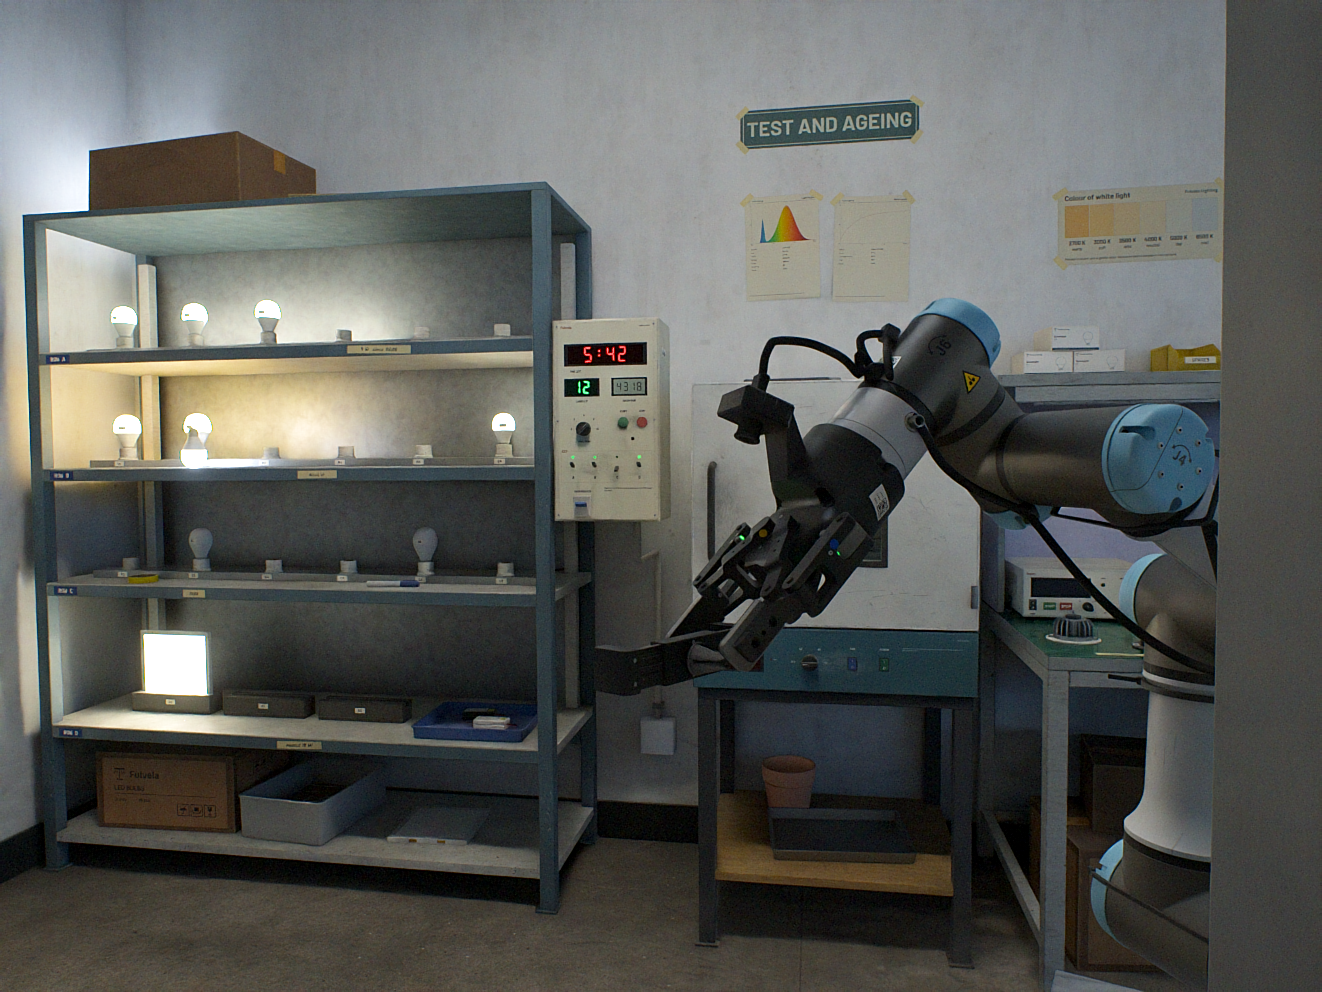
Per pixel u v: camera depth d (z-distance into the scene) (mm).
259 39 2830
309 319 2812
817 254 2566
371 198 2286
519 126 2699
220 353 2376
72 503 2706
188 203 2434
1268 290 164
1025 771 2531
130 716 2589
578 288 2634
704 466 2070
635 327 2195
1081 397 2217
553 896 2282
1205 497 528
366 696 2797
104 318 2828
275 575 2513
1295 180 155
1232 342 179
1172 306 2416
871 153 2531
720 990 1945
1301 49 153
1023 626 2082
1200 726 667
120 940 2160
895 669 2016
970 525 1976
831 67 2539
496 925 2224
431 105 2743
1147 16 2396
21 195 2527
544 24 2674
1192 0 2376
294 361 2492
